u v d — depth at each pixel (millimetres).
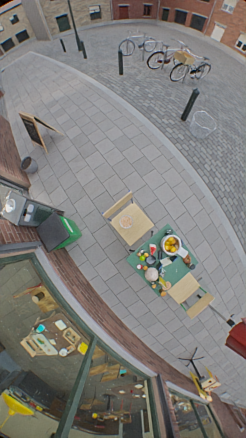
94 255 2199
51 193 2277
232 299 2119
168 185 2285
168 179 2293
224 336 2040
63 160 2325
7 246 927
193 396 1191
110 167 2308
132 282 2166
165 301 2137
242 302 2106
